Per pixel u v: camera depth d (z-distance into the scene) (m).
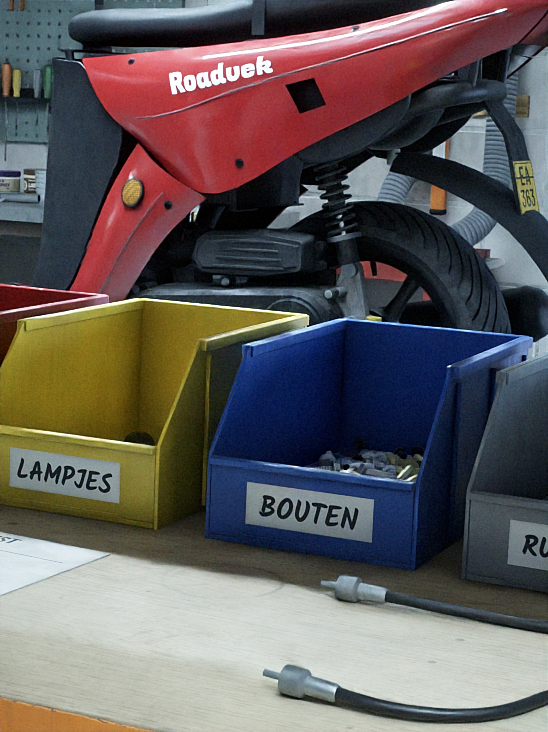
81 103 2.895
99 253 2.846
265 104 2.692
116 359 1.393
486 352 1.198
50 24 5.270
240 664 0.904
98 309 1.355
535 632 0.979
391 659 0.922
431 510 1.115
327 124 2.670
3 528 1.160
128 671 0.886
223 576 1.066
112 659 0.903
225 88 2.711
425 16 2.609
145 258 2.822
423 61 2.604
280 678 0.854
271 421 1.232
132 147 2.916
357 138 2.669
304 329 1.278
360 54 2.625
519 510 1.060
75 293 1.447
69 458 1.195
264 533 1.137
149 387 1.429
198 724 0.816
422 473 1.091
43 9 5.250
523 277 4.730
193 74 2.738
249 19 2.746
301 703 0.850
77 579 1.047
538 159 4.670
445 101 2.653
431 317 2.974
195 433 1.210
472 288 2.748
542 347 4.732
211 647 0.929
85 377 1.352
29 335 1.272
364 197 4.907
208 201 2.883
